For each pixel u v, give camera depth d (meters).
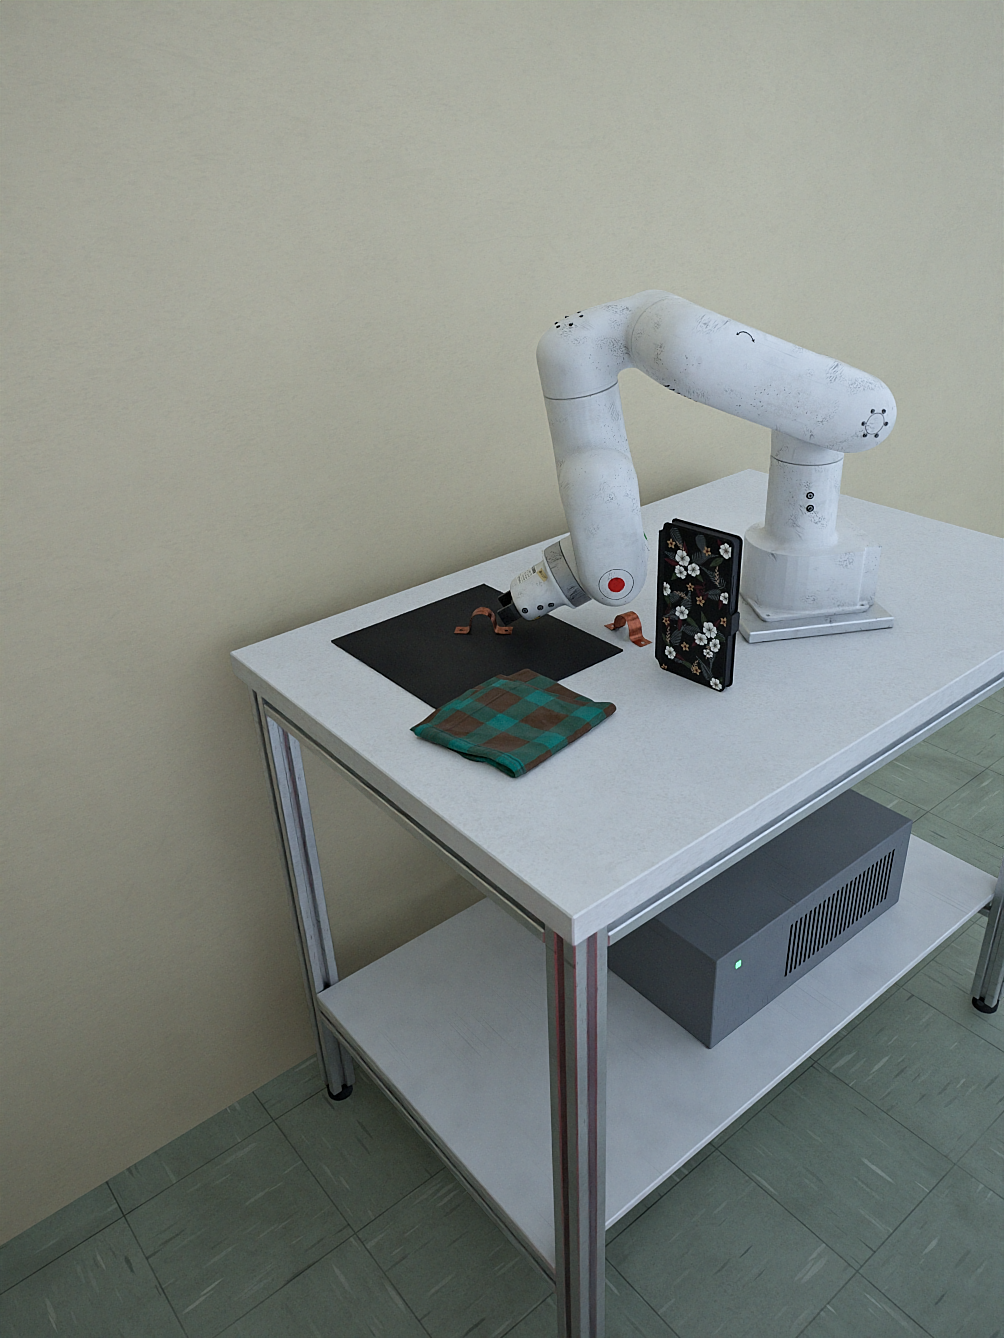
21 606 1.099
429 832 0.983
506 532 1.502
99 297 1.039
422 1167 1.453
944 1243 1.325
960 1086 1.529
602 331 1.025
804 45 1.534
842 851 1.421
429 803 0.932
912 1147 1.446
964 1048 1.589
